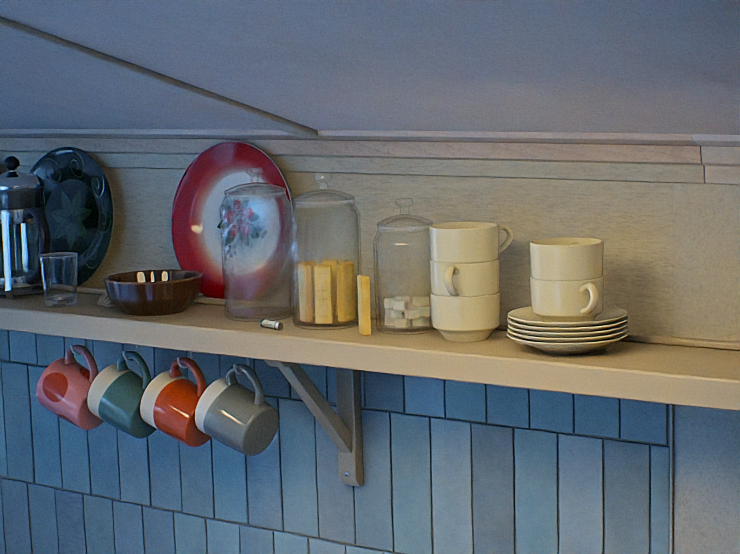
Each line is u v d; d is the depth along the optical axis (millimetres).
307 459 2535
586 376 1984
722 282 2110
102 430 2788
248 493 2613
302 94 2162
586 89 1903
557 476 2281
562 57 1768
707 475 2153
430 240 2164
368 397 2453
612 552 2243
